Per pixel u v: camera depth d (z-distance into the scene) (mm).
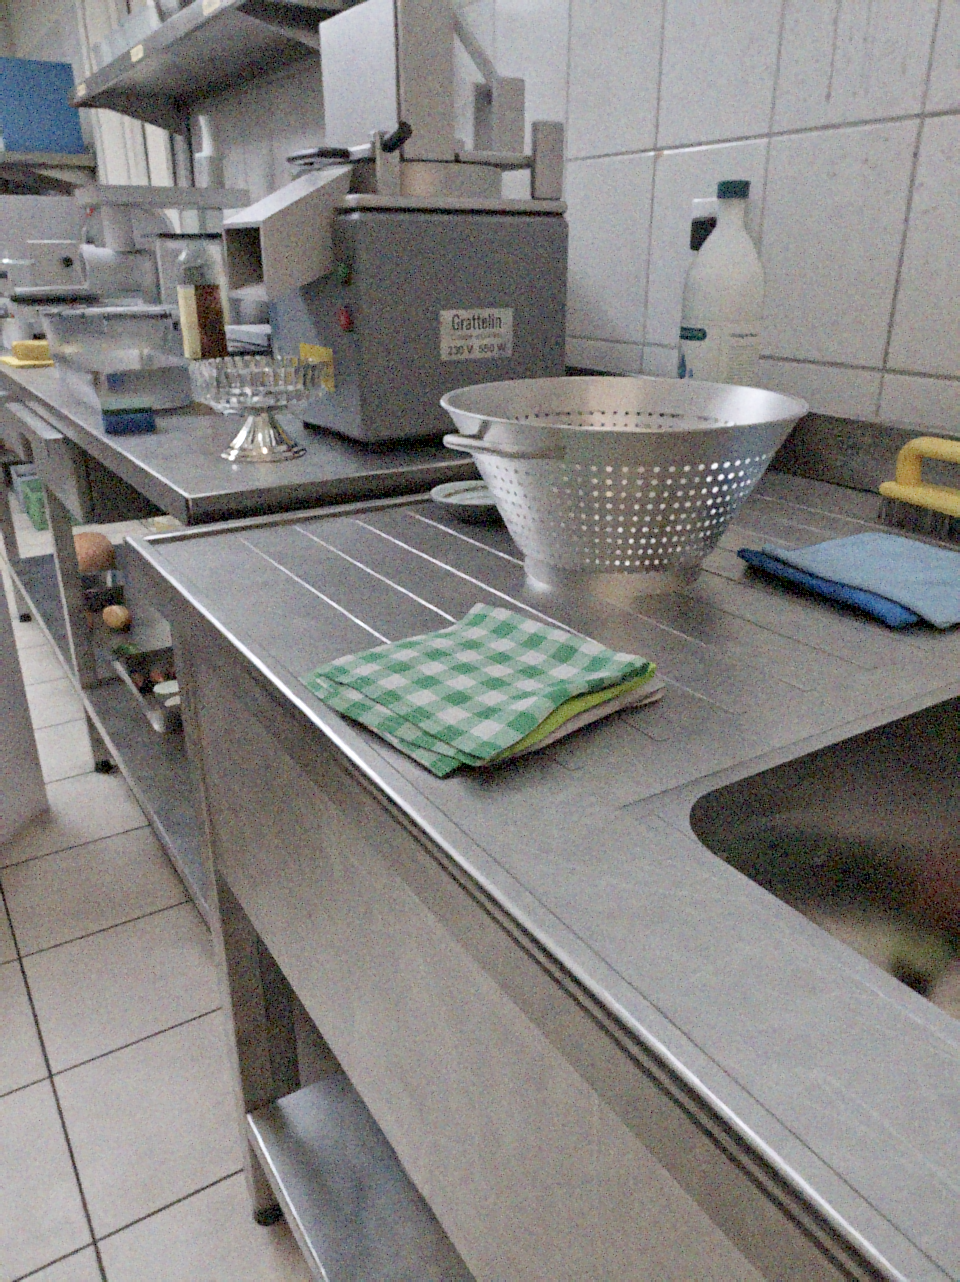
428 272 1061
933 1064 313
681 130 1230
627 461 647
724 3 1134
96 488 1522
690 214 1246
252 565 816
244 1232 1173
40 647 2920
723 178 1188
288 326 1211
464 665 583
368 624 683
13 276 2627
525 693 543
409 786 462
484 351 1131
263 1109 1101
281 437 1096
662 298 1319
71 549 2015
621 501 674
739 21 1122
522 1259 509
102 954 1639
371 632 671
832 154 1055
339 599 732
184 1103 1351
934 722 570
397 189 1029
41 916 1733
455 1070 535
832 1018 332
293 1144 1058
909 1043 321
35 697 2591
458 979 505
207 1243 1160
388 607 719
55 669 2765
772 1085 305
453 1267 929
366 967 630
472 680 562
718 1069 301
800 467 1131
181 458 1094
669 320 1317
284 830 729
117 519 1555
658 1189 379
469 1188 554
